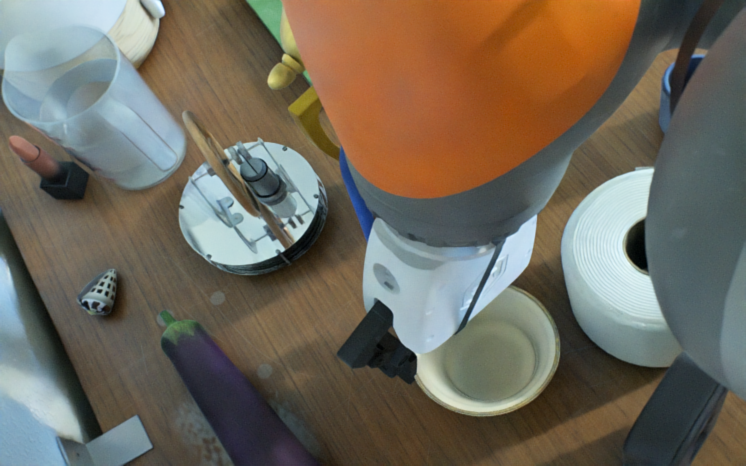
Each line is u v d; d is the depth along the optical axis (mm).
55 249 785
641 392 627
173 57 839
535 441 630
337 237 727
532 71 320
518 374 641
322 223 731
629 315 554
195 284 740
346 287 708
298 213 714
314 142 548
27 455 620
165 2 867
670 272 241
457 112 328
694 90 241
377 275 516
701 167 227
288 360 696
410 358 585
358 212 518
